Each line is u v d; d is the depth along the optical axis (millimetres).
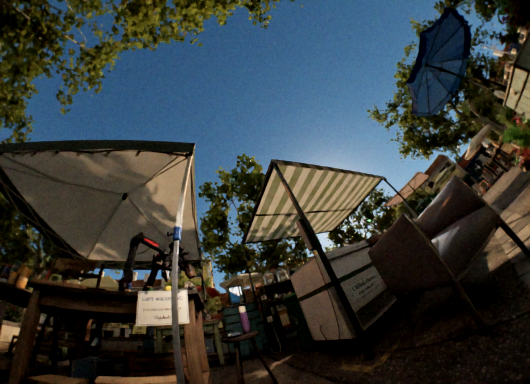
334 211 3819
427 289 548
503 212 870
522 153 601
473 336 230
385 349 613
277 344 1653
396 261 778
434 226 844
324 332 1064
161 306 611
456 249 450
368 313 945
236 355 788
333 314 1013
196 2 2131
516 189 865
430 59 1529
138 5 1286
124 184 1798
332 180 2852
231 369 1202
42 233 1118
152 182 1843
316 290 1238
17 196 705
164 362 550
